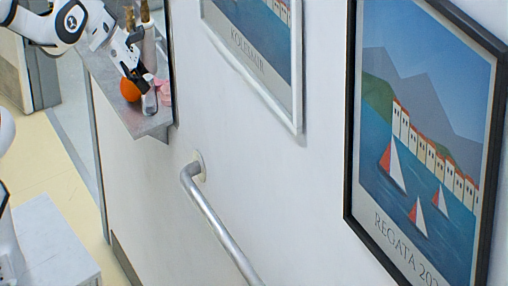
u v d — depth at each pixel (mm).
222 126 2549
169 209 3155
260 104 2292
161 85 2991
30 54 4596
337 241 2097
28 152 4496
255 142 2375
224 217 2703
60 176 4358
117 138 3523
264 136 2316
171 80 2814
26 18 2750
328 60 1937
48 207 2937
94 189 4280
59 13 2695
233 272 2746
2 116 2587
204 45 2525
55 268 2742
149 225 3418
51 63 4660
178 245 3162
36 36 2772
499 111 1445
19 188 4306
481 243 1565
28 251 2797
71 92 4844
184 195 2979
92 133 3803
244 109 2387
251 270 2436
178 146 2917
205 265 2958
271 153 2303
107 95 2993
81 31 2725
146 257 3558
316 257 2215
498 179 1527
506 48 1407
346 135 1889
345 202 1962
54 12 2711
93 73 3085
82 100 4790
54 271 2733
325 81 1970
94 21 2761
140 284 3710
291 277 2375
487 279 1621
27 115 4712
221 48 2358
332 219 2093
